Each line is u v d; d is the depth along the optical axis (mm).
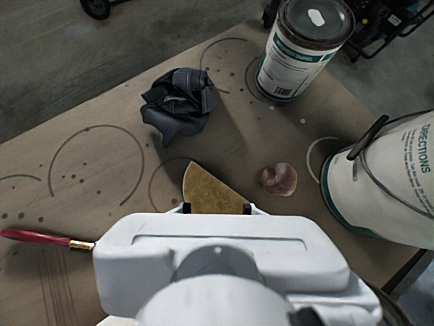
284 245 131
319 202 275
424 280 271
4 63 1245
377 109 1176
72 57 1268
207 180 254
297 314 62
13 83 1197
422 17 1427
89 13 1287
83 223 262
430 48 1339
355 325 88
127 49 1296
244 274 113
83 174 283
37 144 297
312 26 220
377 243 259
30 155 291
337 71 1263
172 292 69
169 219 163
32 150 294
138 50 1295
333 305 99
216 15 1410
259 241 135
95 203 270
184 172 286
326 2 233
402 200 156
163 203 272
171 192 277
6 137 1082
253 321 56
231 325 53
